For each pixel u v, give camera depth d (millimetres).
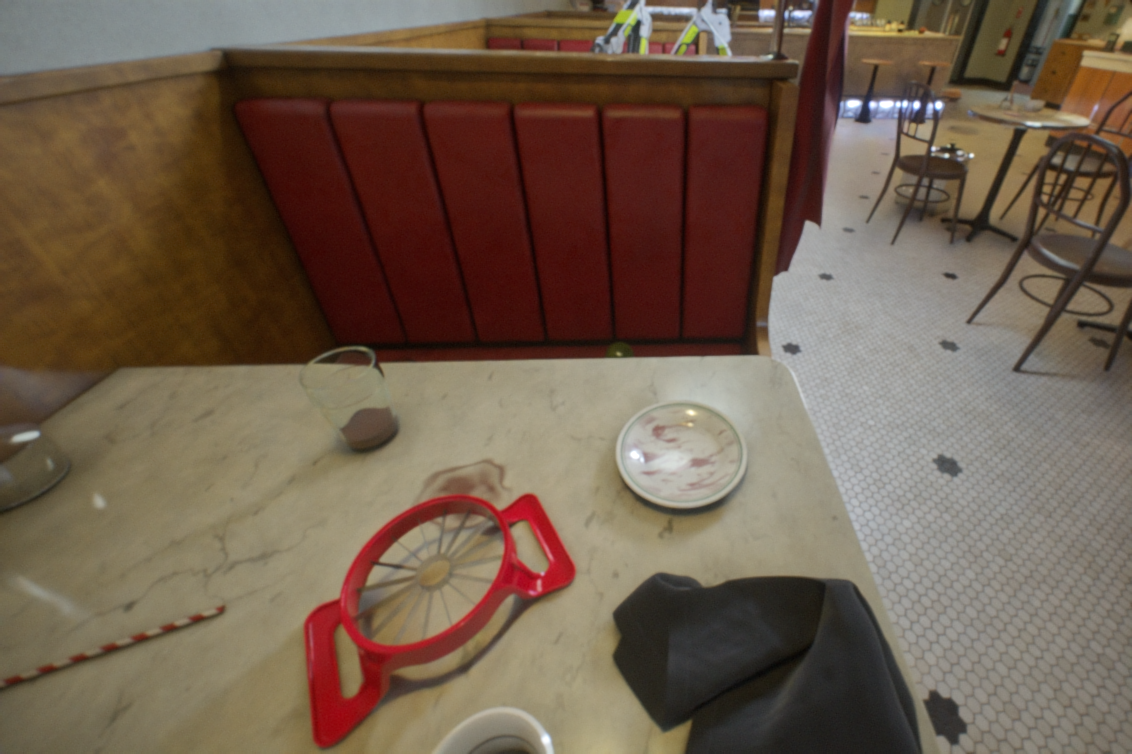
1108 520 1344
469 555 429
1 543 470
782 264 1214
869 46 5726
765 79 950
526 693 380
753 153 974
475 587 447
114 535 480
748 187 1011
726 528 504
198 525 491
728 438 589
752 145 965
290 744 351
